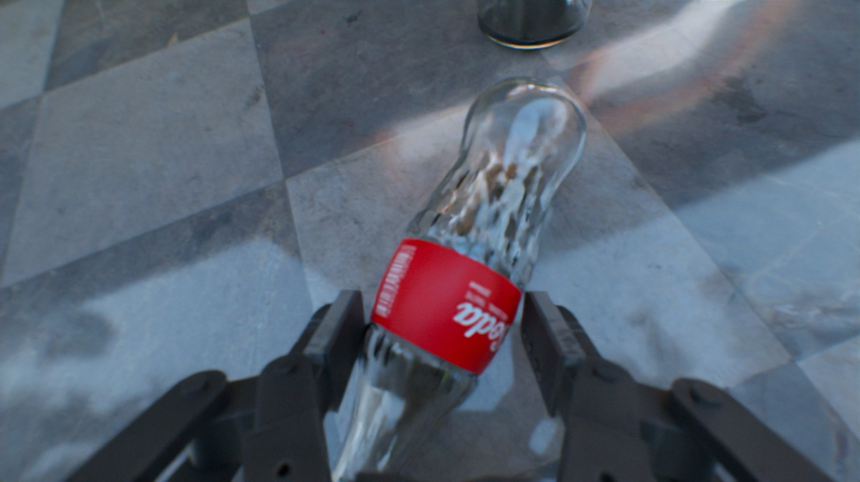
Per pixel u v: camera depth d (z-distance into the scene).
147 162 0.210
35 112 0.248
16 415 0.154
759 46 0.182
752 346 0.125
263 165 0.196
